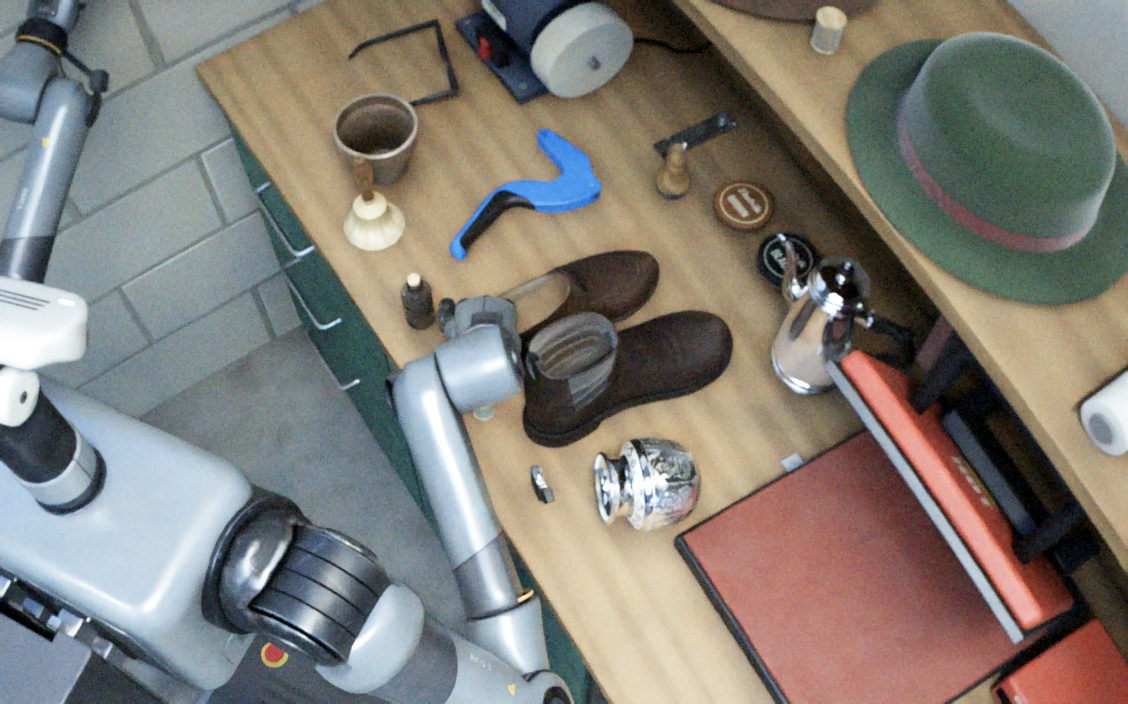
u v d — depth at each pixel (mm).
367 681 1087
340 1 1738
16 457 926
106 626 1072
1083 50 989
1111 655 1341
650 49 1660
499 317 1305
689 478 1419
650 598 1492
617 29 1499
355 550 1048
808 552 1438
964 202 953
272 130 1697
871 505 1441
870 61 1037
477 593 1241
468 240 1601
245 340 2562
